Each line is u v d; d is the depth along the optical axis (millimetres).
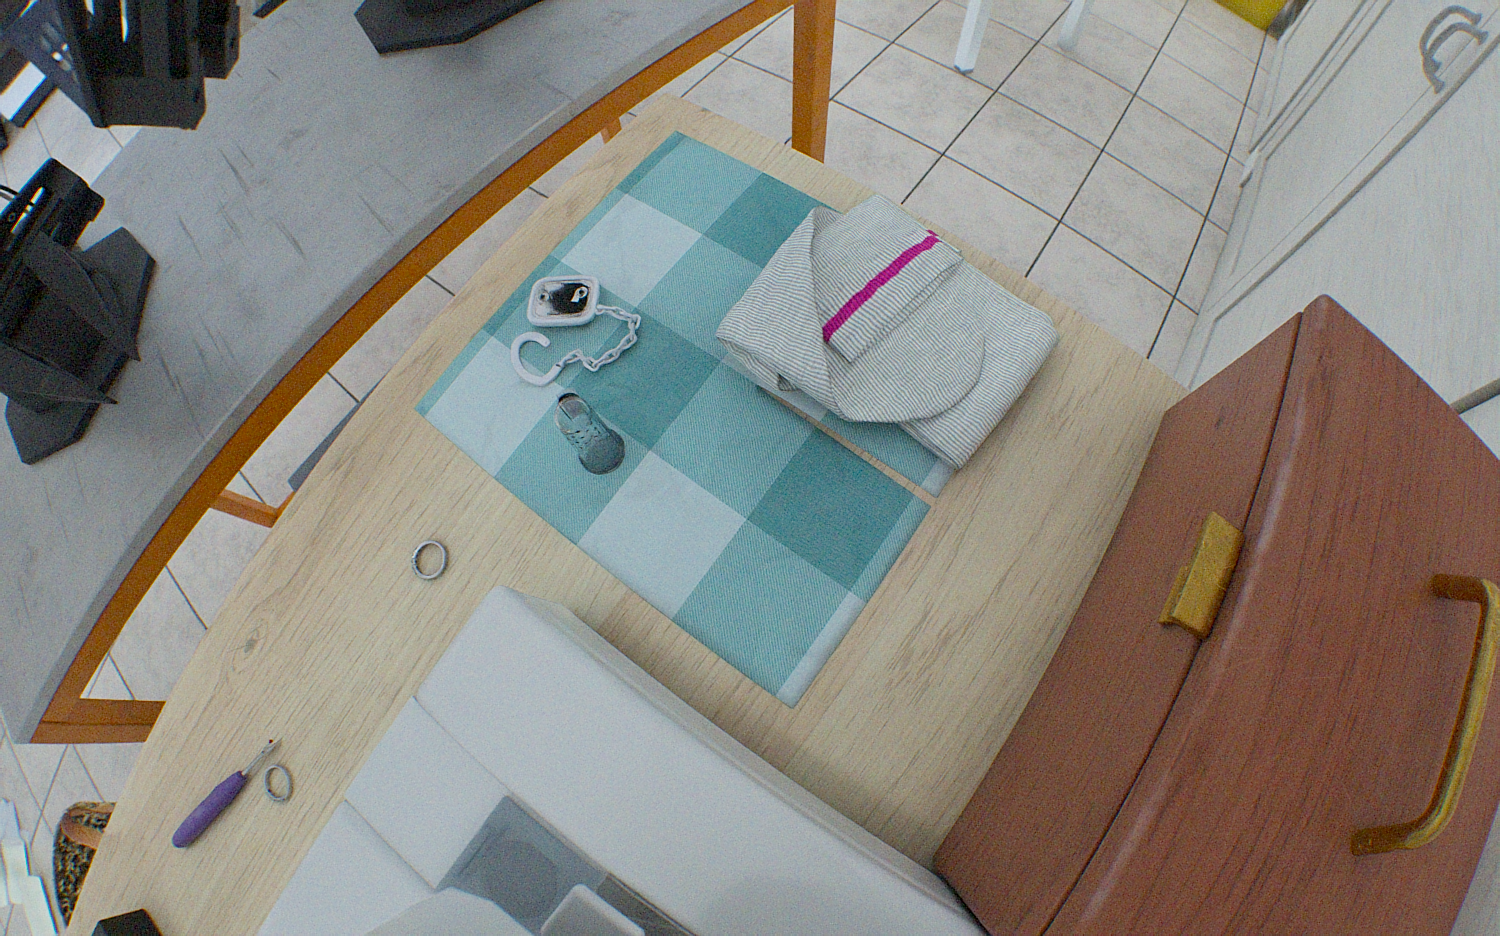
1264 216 972
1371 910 125
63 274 198
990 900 187
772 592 295
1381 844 122
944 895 211
